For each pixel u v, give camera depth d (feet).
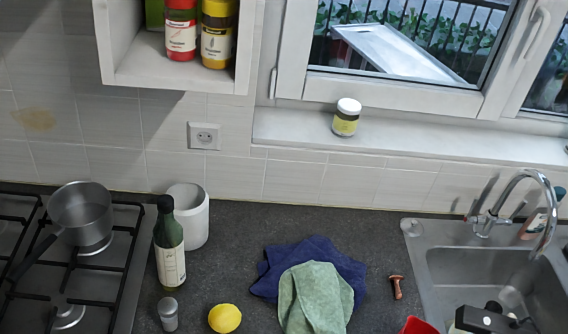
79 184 3.295
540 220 3.713
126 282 3.110
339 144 3.540
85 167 3.618
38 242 3.253
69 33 2.812
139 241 3.400
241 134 3.419
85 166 3.611
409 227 3.834
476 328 1.876
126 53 1.933
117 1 1.716
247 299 3.160
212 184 3.773
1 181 3.687
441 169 3.702
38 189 3.685
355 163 3.640
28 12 2.689
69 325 2.786
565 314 3.442
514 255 3.876
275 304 3.156
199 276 3.257
